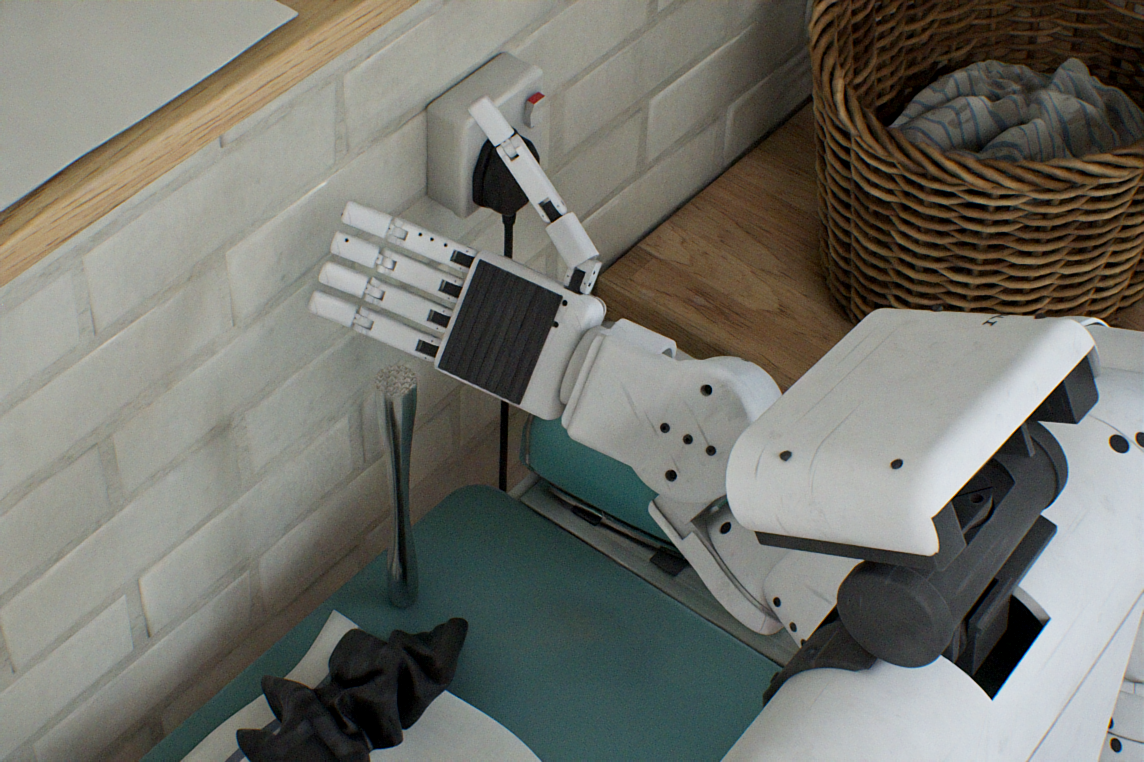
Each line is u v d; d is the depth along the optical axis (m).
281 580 1.725
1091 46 2.125
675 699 1.622
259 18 1.134
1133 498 0.986
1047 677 0.932
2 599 1.454
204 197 1.420
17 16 1.132
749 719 1.611
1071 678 0.948
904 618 0.872
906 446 0.835
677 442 1.347
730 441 1.337
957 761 0.891
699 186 1.975
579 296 1.408
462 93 1.579
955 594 0.874
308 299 1.572
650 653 1.650
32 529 1.440
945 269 1.732
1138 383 1.049
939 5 1.967
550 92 1.692
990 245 1.919
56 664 1.536
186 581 1.616
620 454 1.358
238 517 1.632
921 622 0.867
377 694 1.555
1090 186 1.663
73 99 1.087
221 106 1.102
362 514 1.777
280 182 1.478
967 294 1.738
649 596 1.686
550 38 1.655
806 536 0.874
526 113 1.605
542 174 1.410
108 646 1.578
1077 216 1.685
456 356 1.425
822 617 1.328
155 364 1.465
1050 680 0.934
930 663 0.880
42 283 1.337
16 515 1.420
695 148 1.928
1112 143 1.844
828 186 1.783
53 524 1.456
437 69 1.560
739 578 1.361
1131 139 1.855
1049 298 1.768
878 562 0.874
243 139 1.427
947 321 0.907
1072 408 0.887
